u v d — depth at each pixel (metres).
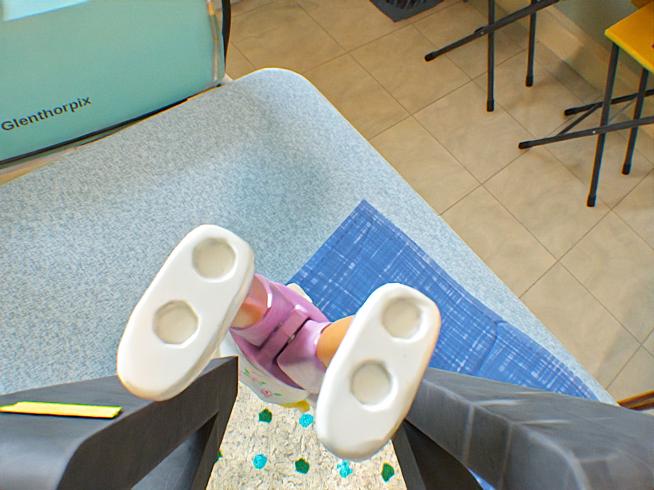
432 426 0.087
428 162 1.500
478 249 1.390
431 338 0.056
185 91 0.324
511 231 1.441
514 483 0.060
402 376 0.055
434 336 0.057
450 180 1.485
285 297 0.108
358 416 0.054
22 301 0.242
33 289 0.246
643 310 1.404
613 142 1.705
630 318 1.383
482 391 0.081
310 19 1.692
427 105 1.610
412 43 1.737
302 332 0.103
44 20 0.255
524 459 0.058
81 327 0.242
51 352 0.234
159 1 0.281
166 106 0.327
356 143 0.328
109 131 0.310
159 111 0.325
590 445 0.052
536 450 0.056
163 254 0.267
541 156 1.605
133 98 0.303
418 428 0.094
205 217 0.282
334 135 0.328
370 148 0.331
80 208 0.270
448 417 0.080
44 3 0.257
